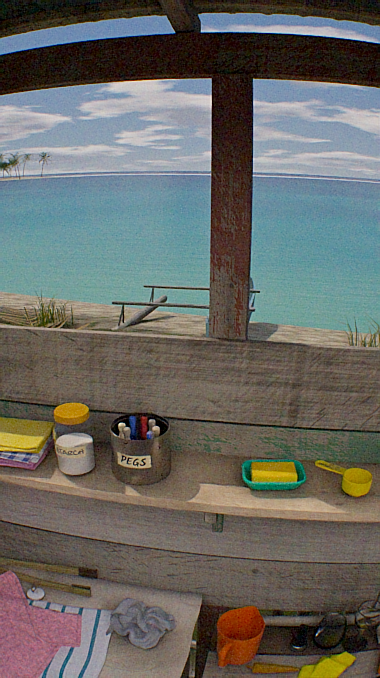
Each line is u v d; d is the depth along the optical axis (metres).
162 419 1.079
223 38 0.908
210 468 1.077
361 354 1.012
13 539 1.347
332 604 1.222
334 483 1.008
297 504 0.946
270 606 1.256
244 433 1.111
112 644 1.069
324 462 1.017
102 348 1.113
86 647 1.049
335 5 0.850
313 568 1.192
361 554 1.156
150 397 1.127
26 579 1.261
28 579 1.259
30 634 1.055
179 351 1.083
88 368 1.134
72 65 0.975
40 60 0.981
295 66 0.901
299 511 0.927
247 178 0.974
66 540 1.306
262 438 1.107
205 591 1.275
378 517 0.902
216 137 0.961
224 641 1.063
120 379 1.127
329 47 0.875
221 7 0.909
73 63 0.973
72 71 0.979
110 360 1.118
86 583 1.283
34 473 1.043
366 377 1.024
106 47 0.952
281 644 1.145
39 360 1.152
